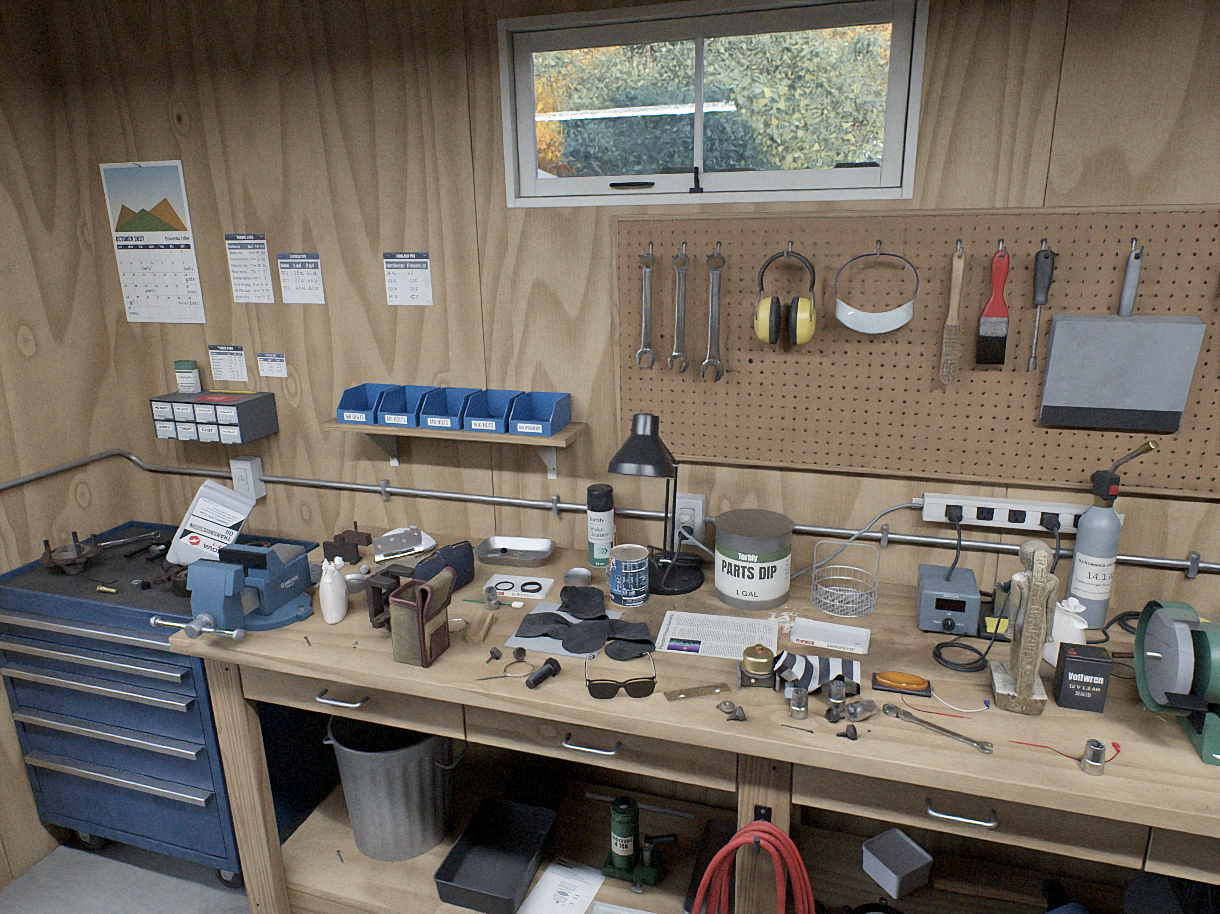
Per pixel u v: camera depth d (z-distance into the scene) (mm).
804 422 1777
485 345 1986
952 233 1586
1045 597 1297
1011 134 1531
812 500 1845
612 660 1540
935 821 1304
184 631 1679
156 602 1933
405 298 2015
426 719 1572
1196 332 1461
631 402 1886
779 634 1624
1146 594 1685
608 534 1927
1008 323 1565
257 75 1969
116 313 2309
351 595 1827
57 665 2012
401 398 2056
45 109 2119
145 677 1925
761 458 1829
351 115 1924
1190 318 1482
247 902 2103
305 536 2327
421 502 2172
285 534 2348
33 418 2144
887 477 1779
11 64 2028
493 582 1873
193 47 2001
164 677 1866
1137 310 1527
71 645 1986
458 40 1798
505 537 2069
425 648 1513
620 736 1444
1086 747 1206
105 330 2331
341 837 2024
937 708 1373
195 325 2236
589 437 1970
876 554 1835
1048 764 1229
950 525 1767
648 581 1829
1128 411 1555
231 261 2141
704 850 1955
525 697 1425
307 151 1985
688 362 1775
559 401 1873
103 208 2220
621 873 1874
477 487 2106
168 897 2123
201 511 2046
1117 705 1371
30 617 1968
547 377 1959
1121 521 1658
